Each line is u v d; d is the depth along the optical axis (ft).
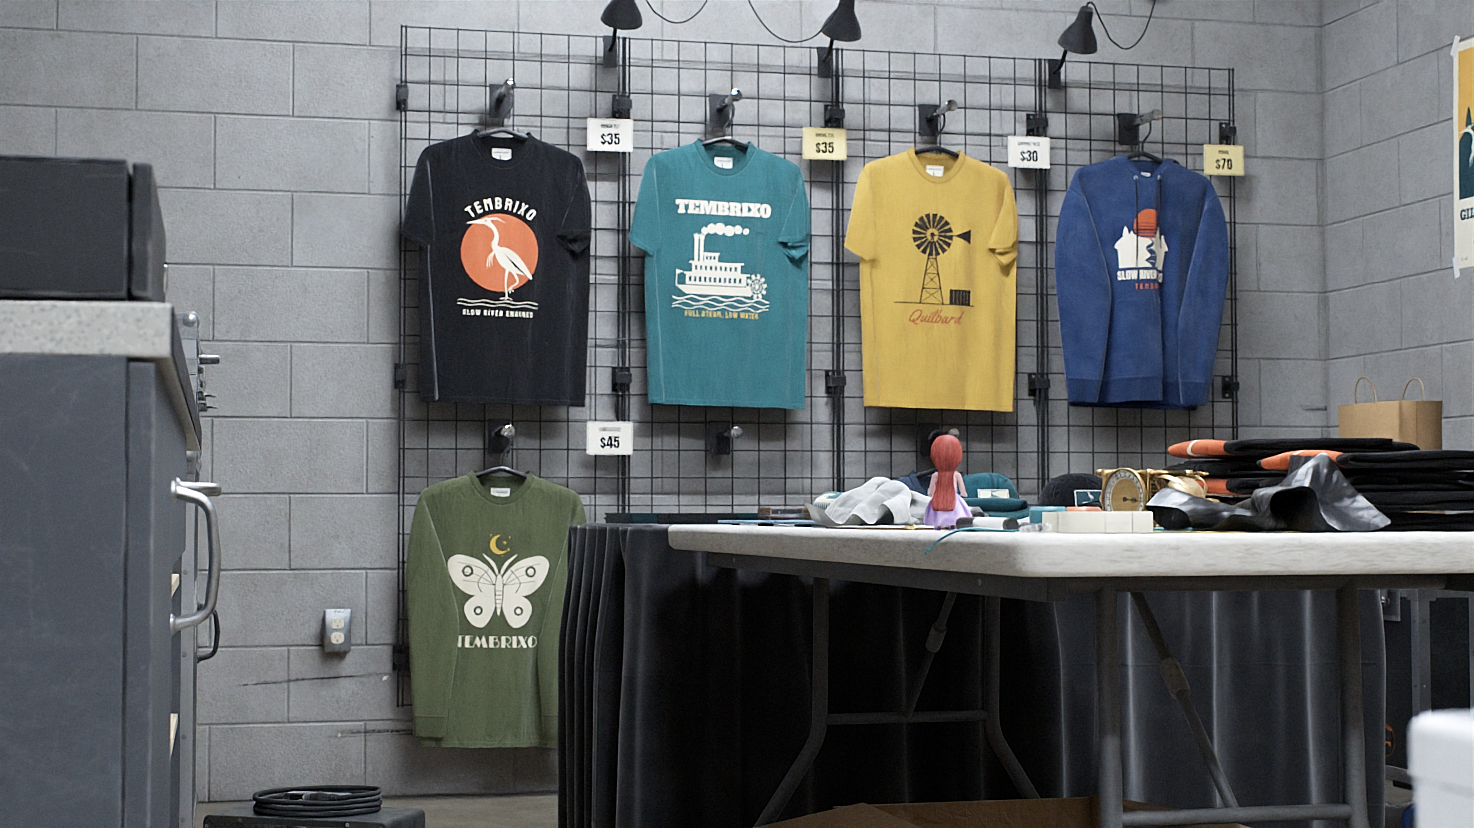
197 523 14.471
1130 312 19.893
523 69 19.309
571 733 14.854
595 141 19.226
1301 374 21.016
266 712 18.530
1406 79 19.701
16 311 4.792
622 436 19.168
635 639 13.130
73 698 4.785
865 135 20.053
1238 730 14.187
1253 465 8.962
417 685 18.384
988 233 19.846
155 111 18.526
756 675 13.313
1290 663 14.049
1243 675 14.188
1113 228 19.988
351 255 18.872
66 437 4.805
